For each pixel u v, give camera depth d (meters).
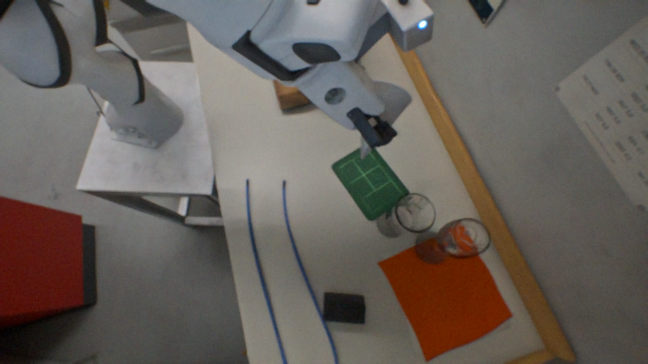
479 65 0.534
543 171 0.462
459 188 0.654
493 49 0.492
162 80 0.849
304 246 0.612
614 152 0.354
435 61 0.662
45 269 1.076
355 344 0.548
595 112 0.363
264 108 0.731
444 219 0.629
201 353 1.207
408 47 0.218
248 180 0.657
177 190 0.731
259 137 0.702
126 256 1.346
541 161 0.461
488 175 0.592
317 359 0.540
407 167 0.672
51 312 1.142
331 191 0.653
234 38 0.170
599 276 0.419
